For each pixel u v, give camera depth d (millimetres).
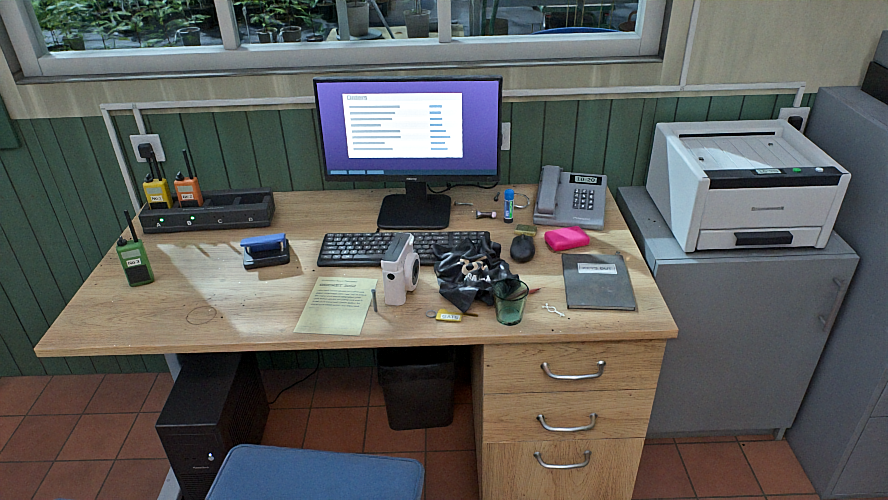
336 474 1410
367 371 2338
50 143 1854
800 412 1932
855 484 1800
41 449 2074
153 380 2329
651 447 2014
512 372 1453
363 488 1382
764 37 1711
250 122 1827
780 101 1812
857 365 1654
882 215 1541
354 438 2080
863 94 1726
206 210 1735
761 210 1561
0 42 1696
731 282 1643
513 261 1597
